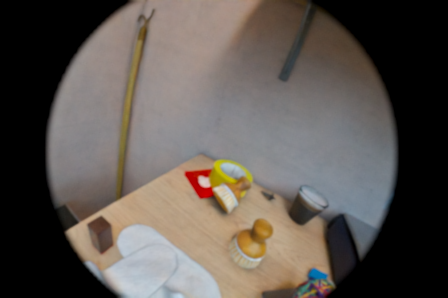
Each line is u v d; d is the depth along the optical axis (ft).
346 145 1.330
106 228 0.599
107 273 0.560
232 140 1.743
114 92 1.996
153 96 1.988
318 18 1.120
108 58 1.684
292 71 1.339
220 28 1.455
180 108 1.883
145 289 0.558
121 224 0.810
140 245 0.745
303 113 1.403
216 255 0.860
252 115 1.586
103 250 0.629
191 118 1.864
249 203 1.395
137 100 2.112
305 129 1.434
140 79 1.995
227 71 1.556
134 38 1.842
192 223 1.001
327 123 1.347
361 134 1.255
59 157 1.636
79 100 1.609
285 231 1.226
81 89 1.570
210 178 1.407
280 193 1.701
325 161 1.439
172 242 0.838
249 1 1.281
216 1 1.383
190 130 1.915
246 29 1.373
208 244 0.907
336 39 1.122
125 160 2.578
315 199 1.347
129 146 2.436
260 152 1.660
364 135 1.246
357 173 1.348
